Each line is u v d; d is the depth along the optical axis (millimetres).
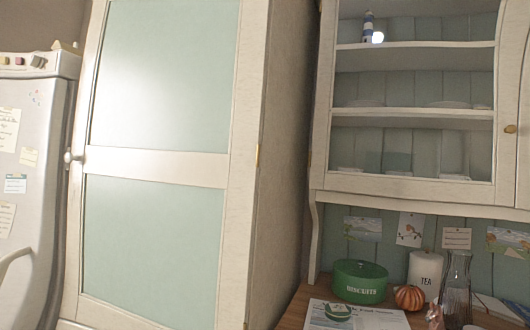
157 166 665
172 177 649
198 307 615
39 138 757
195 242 627
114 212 712
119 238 702
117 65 742
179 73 671
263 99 598
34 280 731
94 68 764
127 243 692
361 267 888
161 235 658
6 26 1345
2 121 815
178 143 659
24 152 776
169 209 656
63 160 799
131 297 680
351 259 972
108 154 721
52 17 1494
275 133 684
